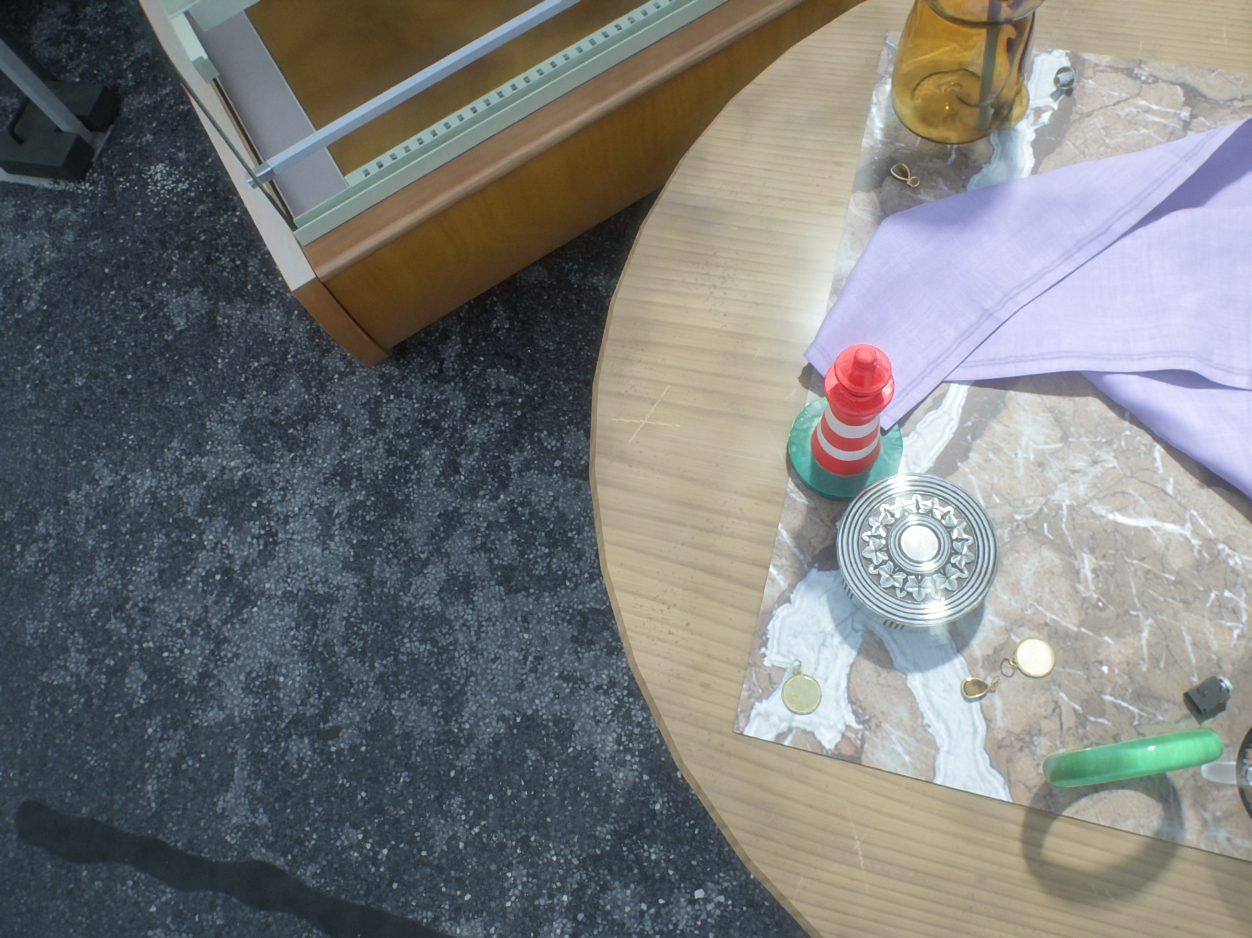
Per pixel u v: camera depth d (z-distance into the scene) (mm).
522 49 1336
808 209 538
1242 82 528
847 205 535
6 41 1981
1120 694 426
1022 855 409
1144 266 491
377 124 1325
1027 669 434
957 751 427
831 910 413
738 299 524
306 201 1294
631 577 477
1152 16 552
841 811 426
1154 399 458
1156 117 527
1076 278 496
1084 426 471
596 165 1362
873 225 527
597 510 494
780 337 512
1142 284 488
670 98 1324
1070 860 406
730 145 561
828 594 460
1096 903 399
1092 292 492
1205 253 487
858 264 505
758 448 492
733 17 1281
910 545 432
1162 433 459
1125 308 485
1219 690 414
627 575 478
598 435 507
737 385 506
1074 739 422
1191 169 483
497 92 1314
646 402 510
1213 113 523
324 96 1357
